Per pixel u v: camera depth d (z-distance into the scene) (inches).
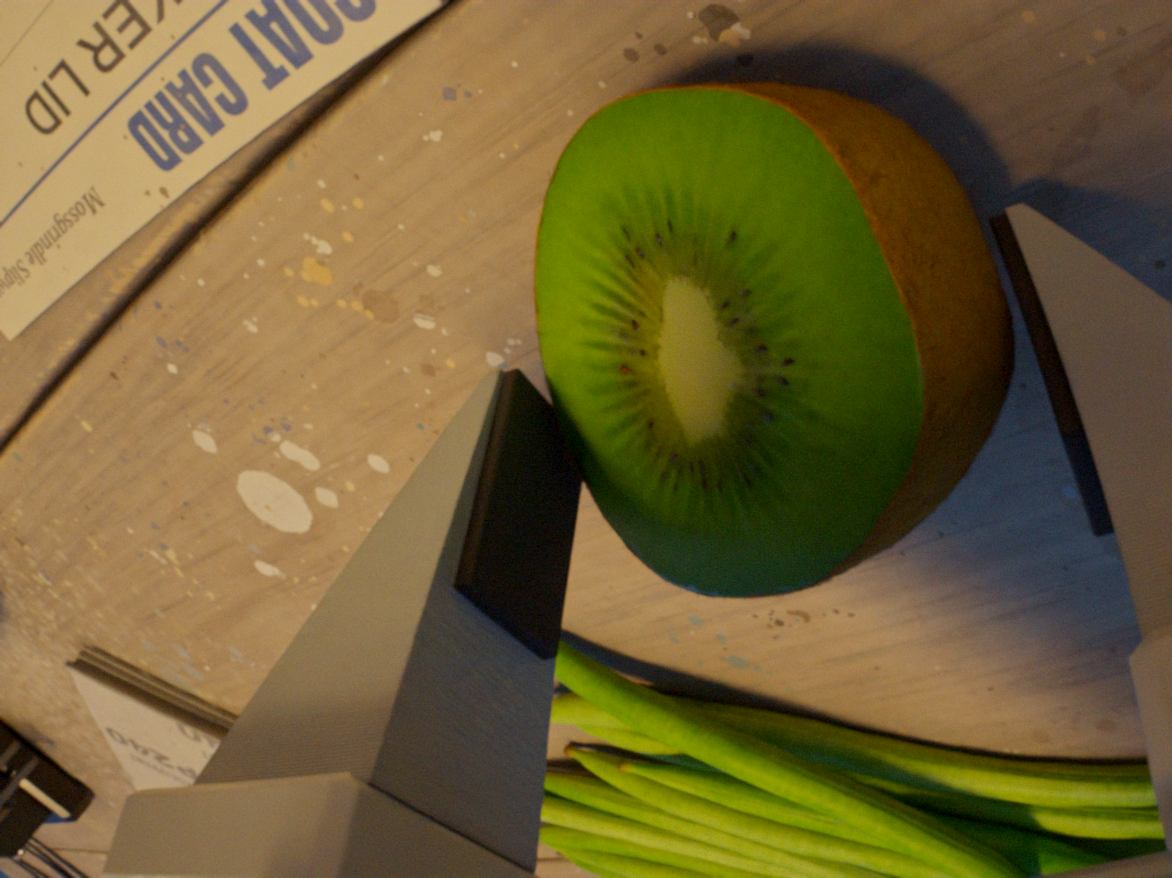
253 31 4.89
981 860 6.06
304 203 5.69
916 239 3.16
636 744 7.55
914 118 4.15
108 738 12.06
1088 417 2.86
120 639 10.67
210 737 10.48
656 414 4.21
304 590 8.38
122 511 8.75
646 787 7.75
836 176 3.12
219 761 3.57
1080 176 4.02
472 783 3.59
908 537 5.68
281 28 4.83
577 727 7.79
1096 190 4.03
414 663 3.55
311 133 5.43
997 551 5.51
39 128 5.89
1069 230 4.20
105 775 14.71
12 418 8.59
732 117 3.37
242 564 8.50
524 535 4.29
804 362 3.47
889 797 6.46
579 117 4.74
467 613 3.91
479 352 5.95
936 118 4.12
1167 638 2.09
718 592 4.23
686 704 7.25
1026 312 3.42
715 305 3.74
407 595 3.80
